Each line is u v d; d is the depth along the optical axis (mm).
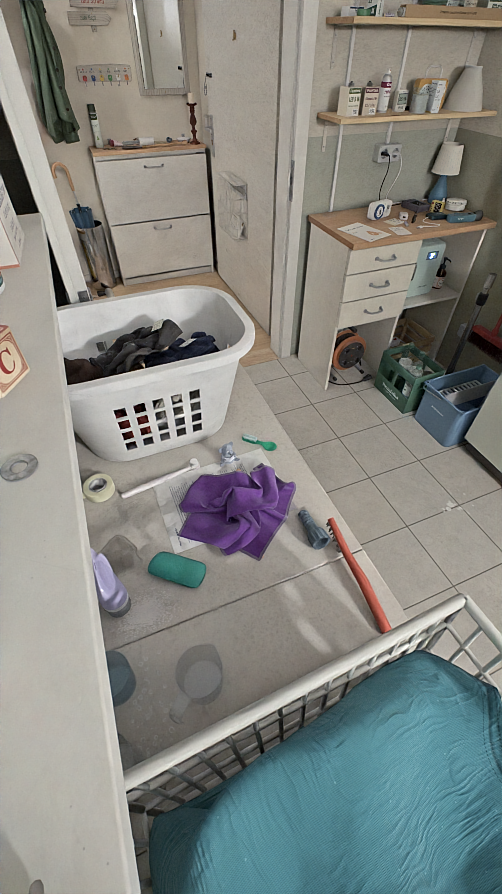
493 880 335
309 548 684
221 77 2358
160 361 751
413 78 1801
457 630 1452
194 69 2738
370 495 1871
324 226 1926
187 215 3144
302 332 2471
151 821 446
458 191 2139
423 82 1725
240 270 2973
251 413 921
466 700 404
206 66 2514
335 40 1593
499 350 2115
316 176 1936
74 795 163
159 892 315
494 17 1582
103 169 2736
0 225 482
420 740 377
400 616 605
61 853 151
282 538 697
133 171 2810
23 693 188
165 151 2816
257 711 355
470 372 2162
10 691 188
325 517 727
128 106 2738
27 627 208
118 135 2825
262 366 2575
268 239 2383
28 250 559
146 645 574
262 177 2232
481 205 2041
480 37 1789
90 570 240
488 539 1713
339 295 1980
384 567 1621
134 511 733
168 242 3228
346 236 1822
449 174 2040
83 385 605
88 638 205
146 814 396
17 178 1511
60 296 1860
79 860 150
